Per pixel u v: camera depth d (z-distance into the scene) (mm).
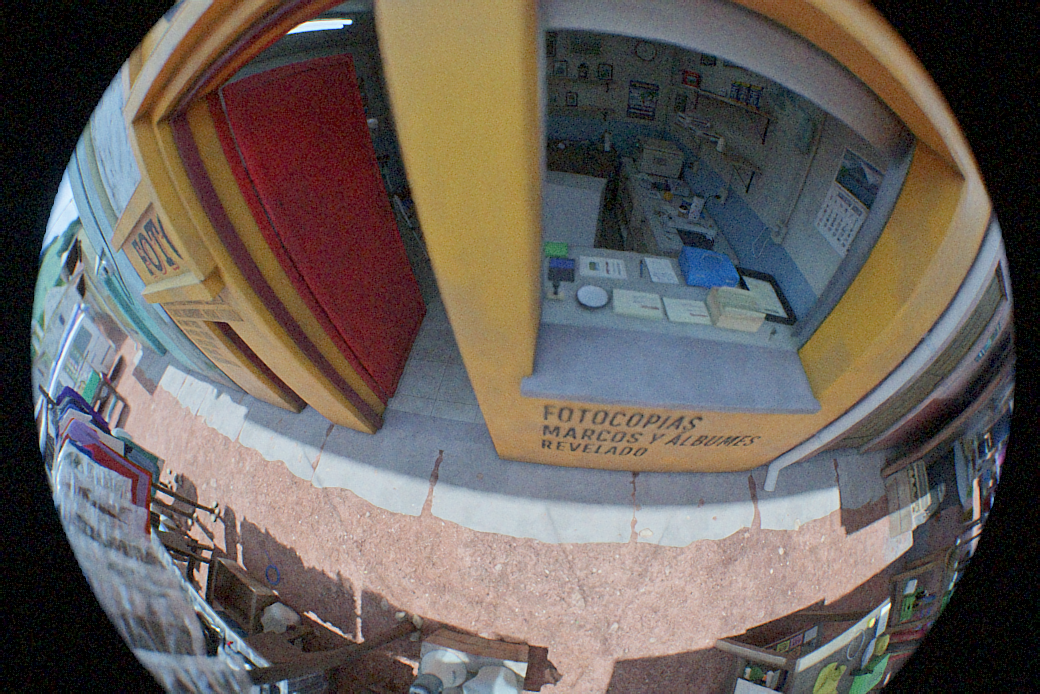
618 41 1983
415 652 964
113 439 401
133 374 2135
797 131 740
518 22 220
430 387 1971
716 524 1319
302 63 592
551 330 990
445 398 1917
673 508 1418
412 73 280
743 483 1438
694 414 937
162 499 1153
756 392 804
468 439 1742
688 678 761
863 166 442
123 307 1398
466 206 465
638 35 344
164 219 368
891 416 944
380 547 1333
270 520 1336
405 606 1135
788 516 1238
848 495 1172
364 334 1564
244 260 709
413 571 1263
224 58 163
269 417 1814
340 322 1321
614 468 1548
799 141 753
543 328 997
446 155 391
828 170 656
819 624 562
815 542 1066
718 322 982
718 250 1623
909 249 286
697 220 1803
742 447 1153
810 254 901
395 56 255
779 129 901
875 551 779
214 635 318
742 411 805
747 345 922
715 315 999
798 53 204
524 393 879
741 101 1049
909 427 911
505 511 1478
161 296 713
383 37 227
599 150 2832
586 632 1048
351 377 1495
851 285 576
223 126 431
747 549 1186
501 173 410
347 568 1233
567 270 1204
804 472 1387
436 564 1296
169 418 1721
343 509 1452
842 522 1072
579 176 2310
